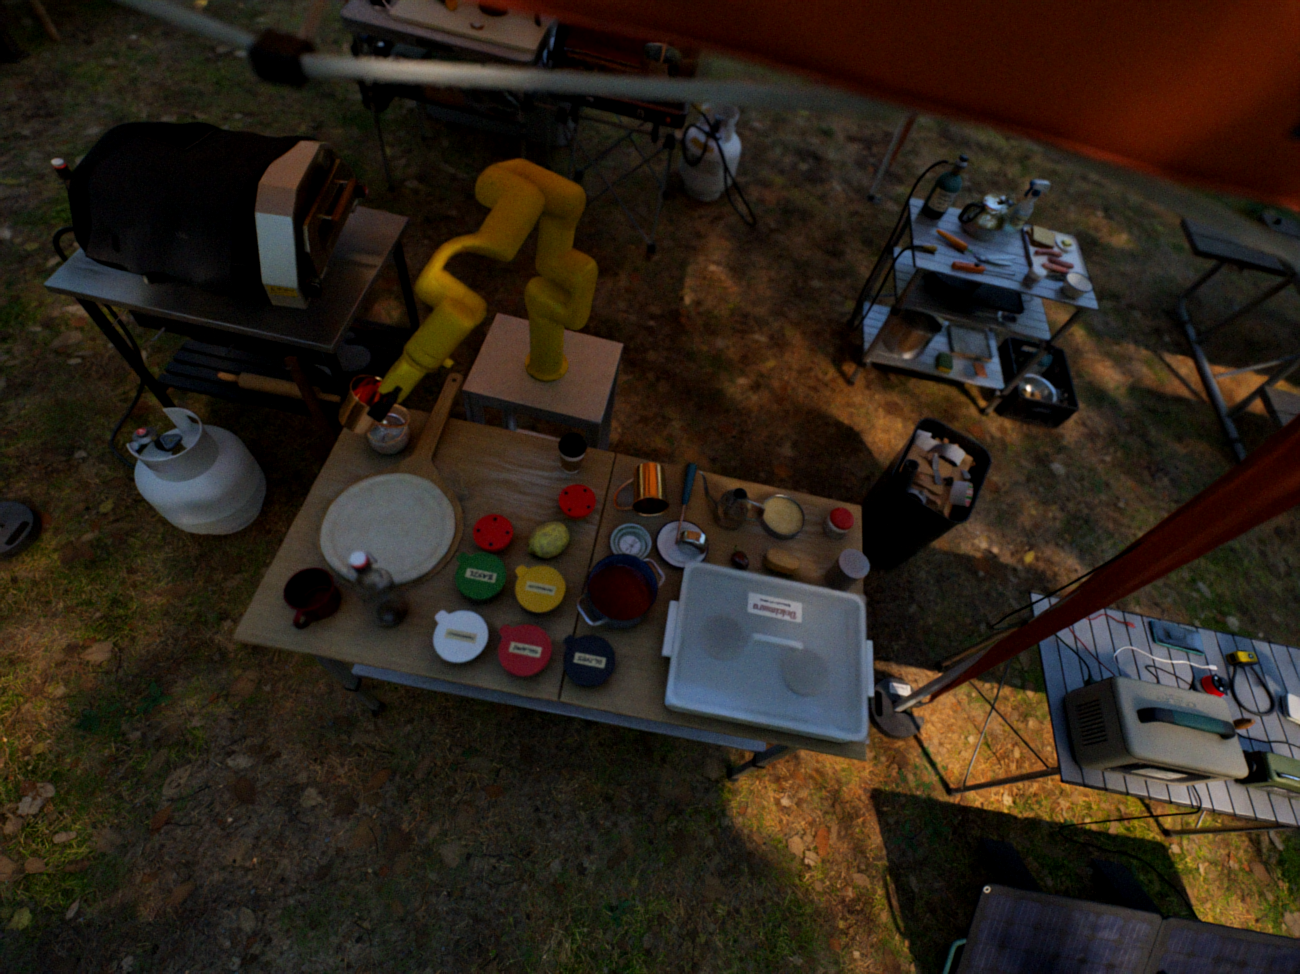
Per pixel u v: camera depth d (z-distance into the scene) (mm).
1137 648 1854
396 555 1387
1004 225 2602
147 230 1626
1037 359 2778
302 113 3483
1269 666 1894
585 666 1284
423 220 3199
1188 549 1171
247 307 1857
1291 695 1827
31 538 2095
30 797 1760
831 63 607
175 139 1675
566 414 1820
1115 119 604
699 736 1826
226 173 1631
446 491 1488
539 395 1839
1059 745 1664
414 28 2631
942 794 2153
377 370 2402
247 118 3389
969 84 601
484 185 1316
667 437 2741
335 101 3585
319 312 1889
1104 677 1788
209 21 690
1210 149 607
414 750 1971
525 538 1468
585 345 1966
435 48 2641
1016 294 2829
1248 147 603
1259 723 1790
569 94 2761
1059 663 1788
